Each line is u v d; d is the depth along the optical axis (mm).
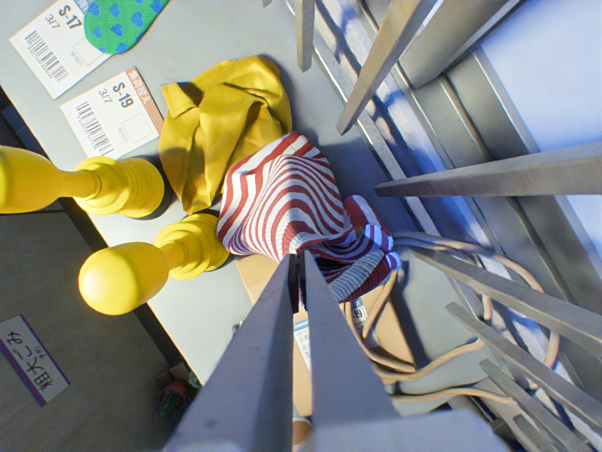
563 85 257
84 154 490
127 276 246
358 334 470
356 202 289
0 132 1305
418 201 405
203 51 479
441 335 510
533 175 142
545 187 139
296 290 98
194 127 466
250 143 477
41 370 925
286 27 476
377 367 478
